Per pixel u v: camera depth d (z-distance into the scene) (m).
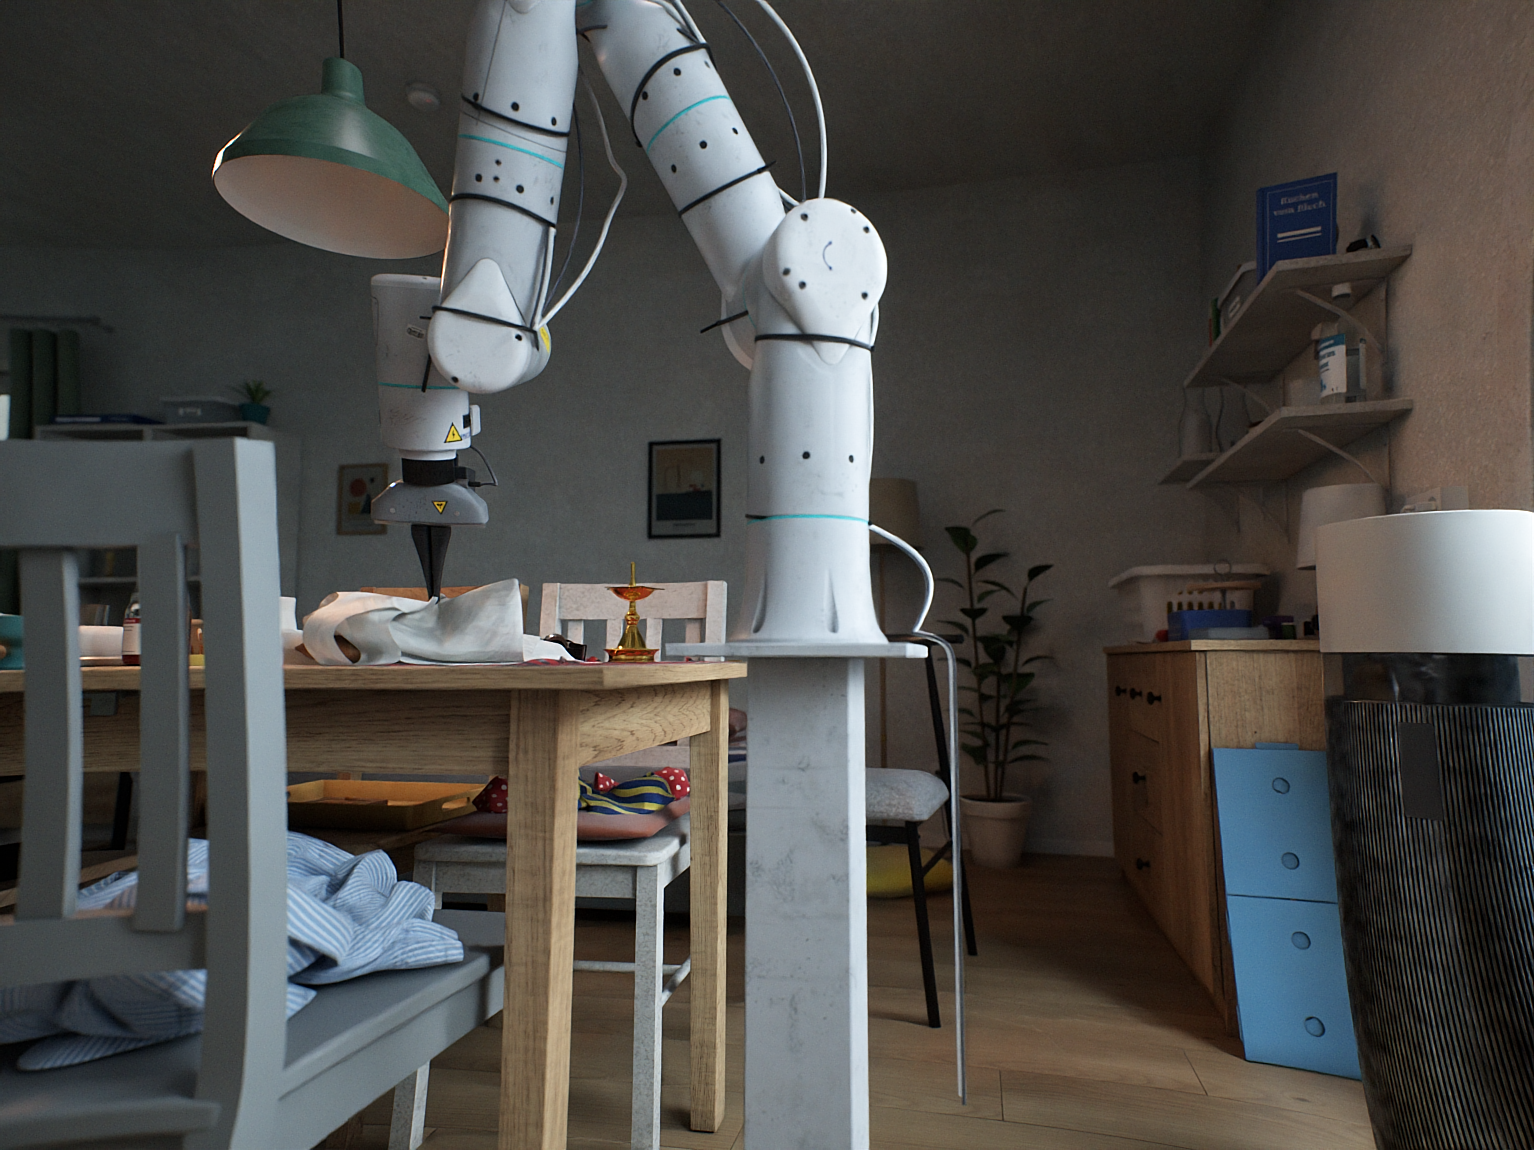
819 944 0.850
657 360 4.200
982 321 3.919
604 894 1.498
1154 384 3.760
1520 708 1.280
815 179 3.943
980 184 3.968
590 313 4.284
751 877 0.869
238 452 0.685
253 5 3.049
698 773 1.583
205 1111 0.697
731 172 0.951
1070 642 3.743
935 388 3.936
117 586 4.560
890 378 3.978
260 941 0.701
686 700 1.455
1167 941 2.573
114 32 3.269
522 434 4.305
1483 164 1.821
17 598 4.560
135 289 4.771
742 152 0.959
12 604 4.545
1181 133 3.645
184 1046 0.789
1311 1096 1.731
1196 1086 1.731
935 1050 1.849
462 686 0.933
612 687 0.927
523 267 0.962
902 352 3.977
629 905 2.616
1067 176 3.898
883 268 0.907
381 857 0.990
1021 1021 1.999
